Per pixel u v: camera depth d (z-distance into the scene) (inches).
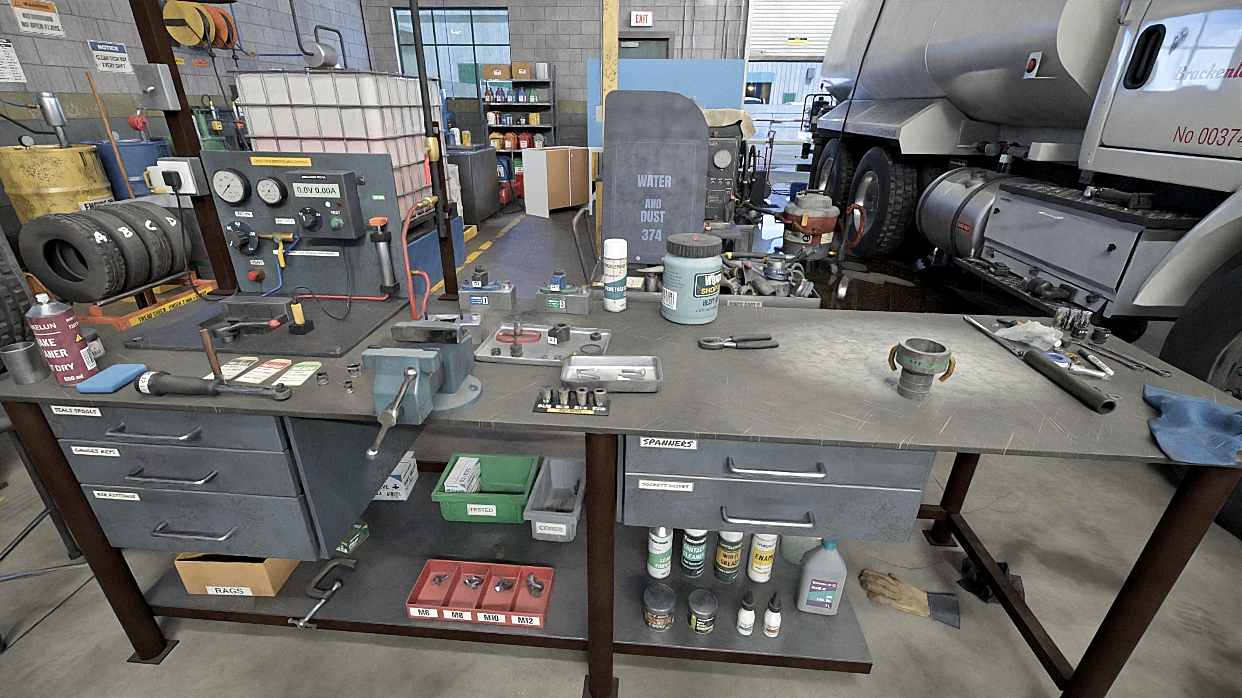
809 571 53.08
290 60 279.26
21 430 43.68
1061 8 106.79
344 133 135.31
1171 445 37.11
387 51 358.66
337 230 57.23
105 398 41.82
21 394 42.24
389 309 59.00
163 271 106.66
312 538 47.56
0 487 79.57
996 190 136.26
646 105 109.85
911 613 61.84
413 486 72.47
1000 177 141.17
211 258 63.22
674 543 63.79
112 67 188.88
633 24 338.36
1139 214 91.17
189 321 55.21
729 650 51.36
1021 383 45.70
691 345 52.18
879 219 188.23
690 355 50.10
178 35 206.78
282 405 41.14
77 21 177.18
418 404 34.78
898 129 173.75
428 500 70.21
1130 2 106.92
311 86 131.17
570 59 351.91
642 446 40.18
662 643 51.95
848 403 42.32
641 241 114.88
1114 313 97.41
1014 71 125.69
